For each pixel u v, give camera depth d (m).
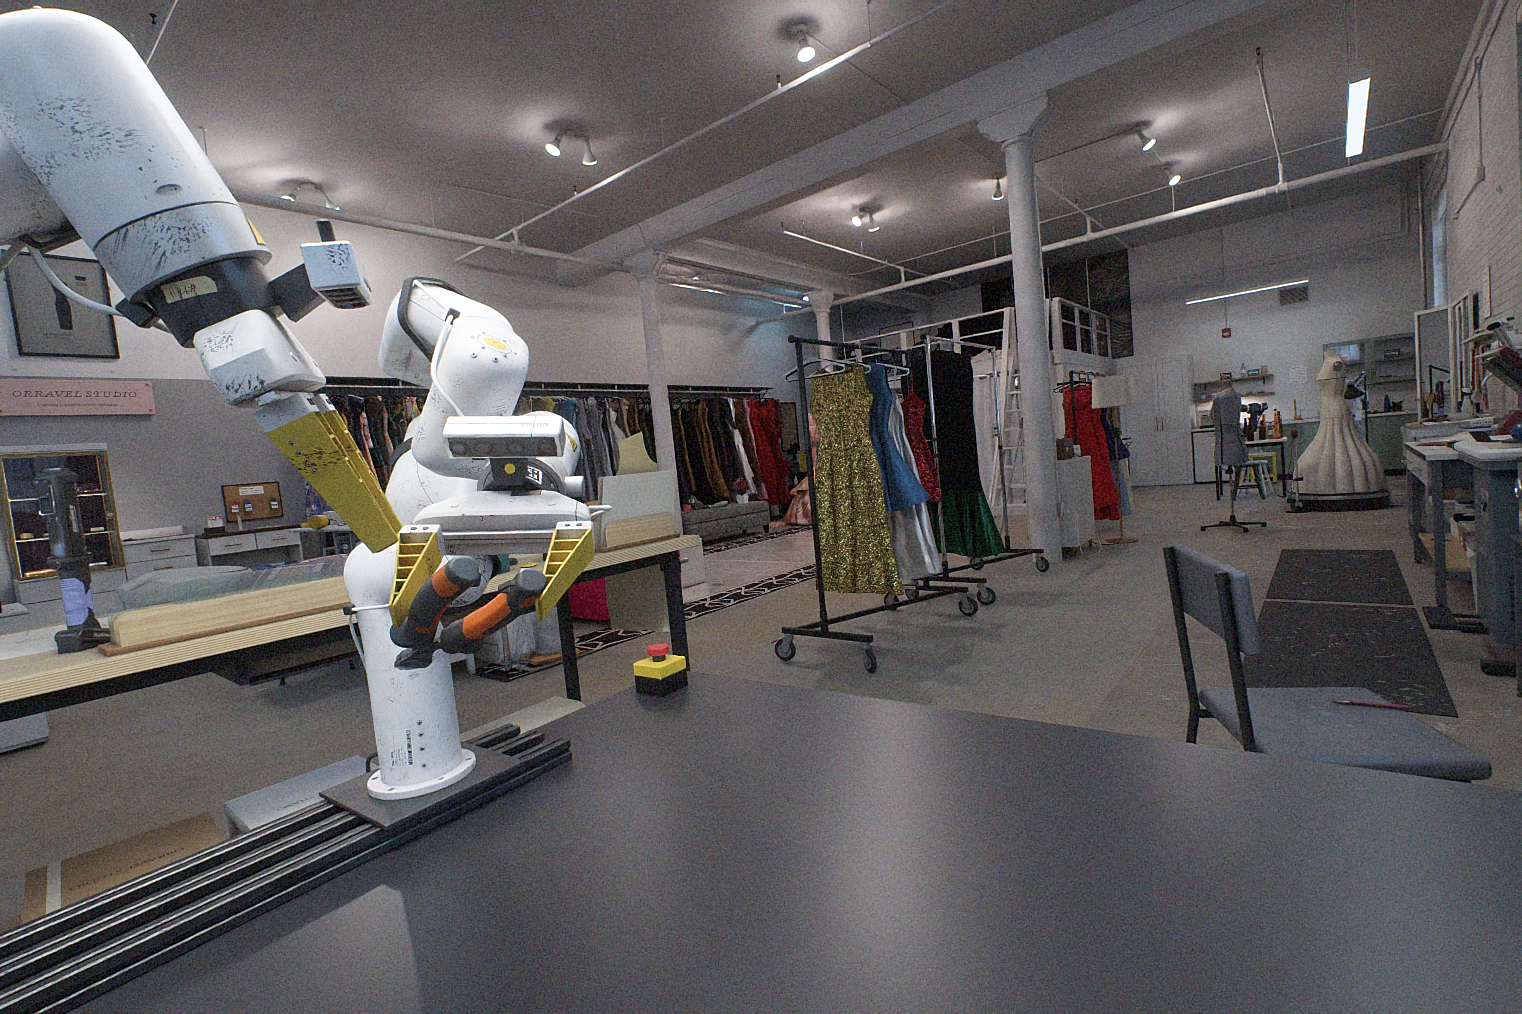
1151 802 0.736
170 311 0.382
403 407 7.628
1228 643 1.369
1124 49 5.158
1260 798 0.724
